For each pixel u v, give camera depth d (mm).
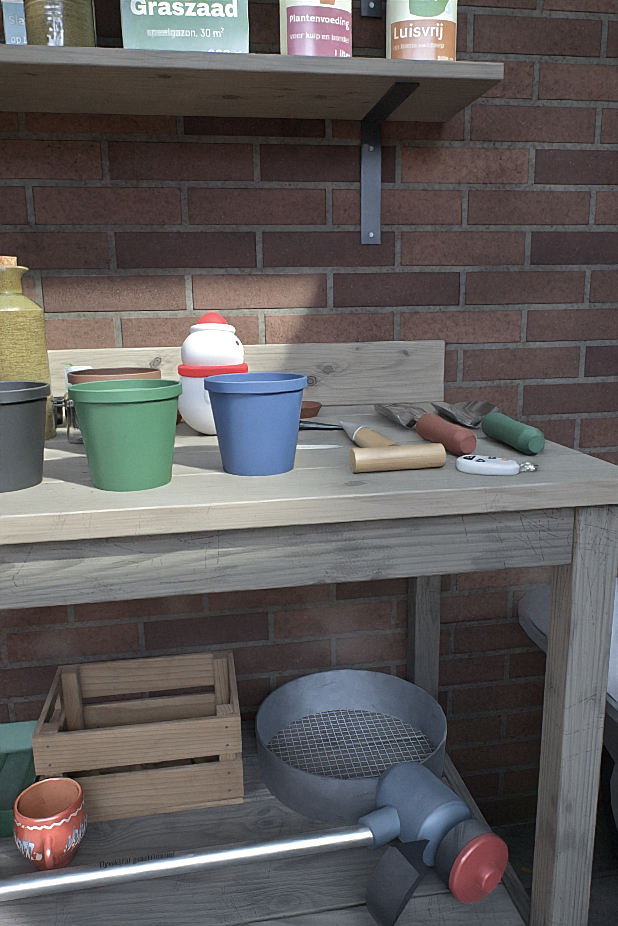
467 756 1337
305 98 941
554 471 662
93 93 903
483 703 1317
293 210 1071
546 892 761
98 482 622
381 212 1093
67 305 1048
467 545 648
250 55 825
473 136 1091
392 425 933
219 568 614
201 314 1082
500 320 1162
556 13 1072
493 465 647
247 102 954
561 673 703
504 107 1089
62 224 1023
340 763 1108
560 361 1195
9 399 595
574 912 758
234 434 653
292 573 626
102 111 985
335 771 1089
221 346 843
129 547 597
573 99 1104
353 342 1113
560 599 697
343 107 986
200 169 1037
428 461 672
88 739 951
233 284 1080
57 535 559
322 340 1121
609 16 1085
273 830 968
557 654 709
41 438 640
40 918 834
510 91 1086
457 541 645
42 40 803
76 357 1043
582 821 733
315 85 886
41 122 990
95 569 596
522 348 1179
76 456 770
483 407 940
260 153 1046
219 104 961
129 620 1169
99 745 955
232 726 982
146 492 612
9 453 612
